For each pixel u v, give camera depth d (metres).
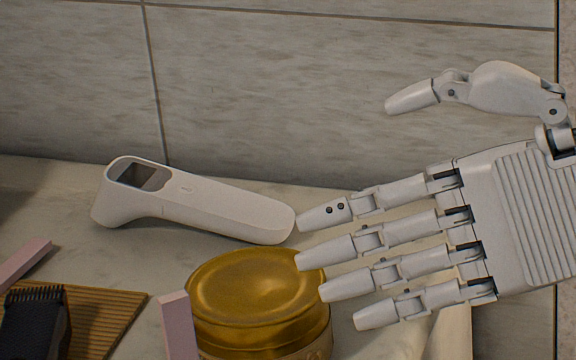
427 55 0.908
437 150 0.942
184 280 0.868
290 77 0.948
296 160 0.981
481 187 0.686
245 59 0.951
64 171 1.007
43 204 0.965
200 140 0.997
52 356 0.756
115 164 0.912
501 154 0.683
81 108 1.015
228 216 0.881
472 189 0.688
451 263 0.701
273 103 0.963
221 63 0.959
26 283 0.866
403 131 0.942
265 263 0.791
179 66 0.971
